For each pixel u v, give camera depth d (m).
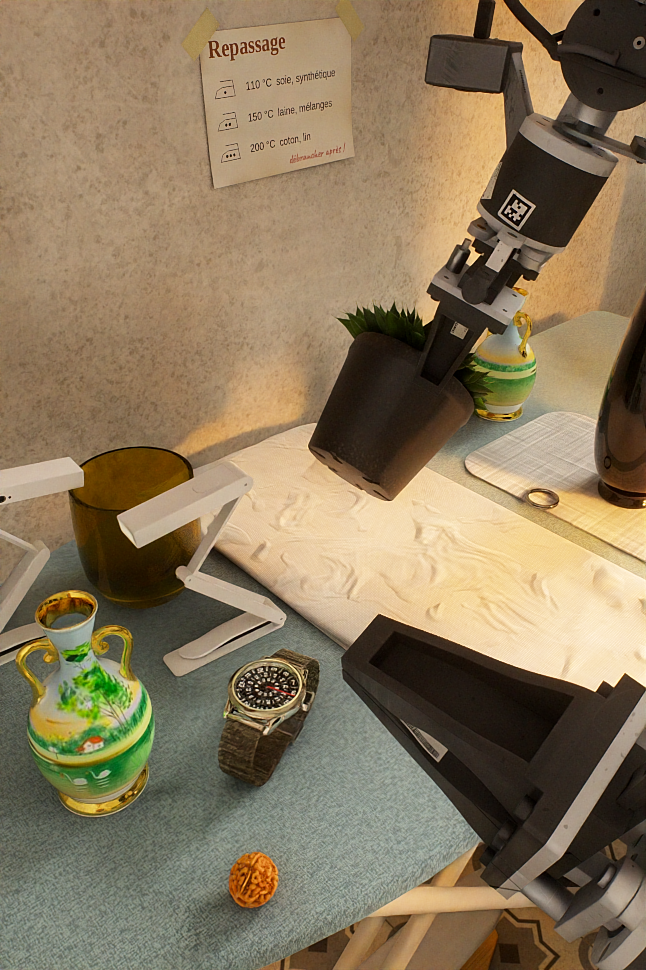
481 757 0.201
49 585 0.549
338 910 0.362
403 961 0.851
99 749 0.369
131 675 0.387
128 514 0.424
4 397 0.583
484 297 0.404
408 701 0.218
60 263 0.571
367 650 0.237
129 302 0.620
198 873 0.375
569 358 0.862
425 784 0.415
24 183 0.532
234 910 0.360
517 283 0.957
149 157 0.583
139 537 0.415
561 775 0.186
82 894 0.367
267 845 0.387
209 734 0.443
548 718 0.216
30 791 0.413
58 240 0.563
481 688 0.224
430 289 0.424
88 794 0.383
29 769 0.424
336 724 0.448
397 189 0.763
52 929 0.353
